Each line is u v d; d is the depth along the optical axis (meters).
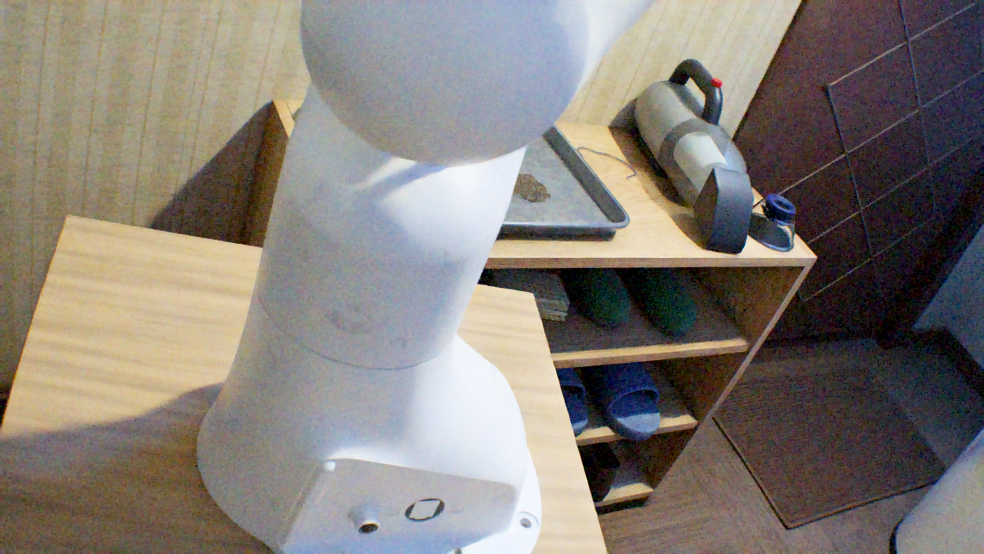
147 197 1.078
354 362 0.431
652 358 1.208
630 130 1.305
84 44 0.909
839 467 1.756
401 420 0.464
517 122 0.281
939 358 2.294
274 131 1.047
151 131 1.019
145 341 0.585
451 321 0.444
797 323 1.992
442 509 0.514
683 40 1.250
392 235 0.391
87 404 0.526
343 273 0.401
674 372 1.446
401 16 0.256
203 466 0.514
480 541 0.537
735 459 1.687
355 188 0.391
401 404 0.458
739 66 1.328
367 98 0.276
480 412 0.506
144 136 1.019
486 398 0.519
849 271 1.937
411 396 0.459
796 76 1.372
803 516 1.599
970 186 1.949
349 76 0.273
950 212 1.973
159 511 0.486
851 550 1.576
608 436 1.304
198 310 0.626
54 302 0.582
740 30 1.278
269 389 0.457
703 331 1.279
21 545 0.433
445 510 0.514
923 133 1.696
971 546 1.405
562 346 1.147
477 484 0.505
